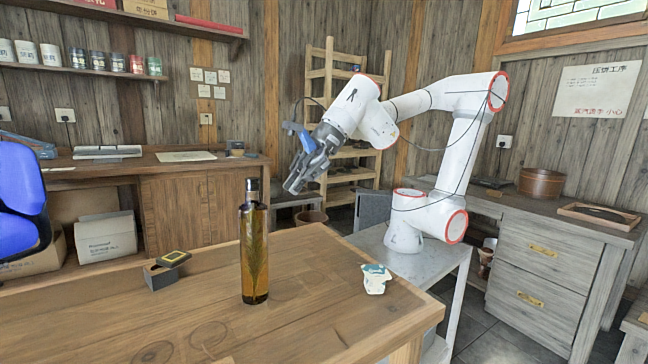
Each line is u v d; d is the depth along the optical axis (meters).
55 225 1.720
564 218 1.287
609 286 1.157
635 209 1.471
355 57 2.921
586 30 1.546
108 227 1.736
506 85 0.801
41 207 1.116
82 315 0.543
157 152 2.104
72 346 0.474
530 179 1.613
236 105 2.400
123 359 0.454
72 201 1.894
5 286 1.462
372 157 3.172
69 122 1.825
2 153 1.057
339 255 0.818
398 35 2.688
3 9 1.562
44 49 1.577
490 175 2.085
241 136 2.487
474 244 2.245
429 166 2.533
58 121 1.770
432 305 0.620
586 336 1.238
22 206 1.087
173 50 2.054
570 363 1.298
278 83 2.578
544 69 1.743
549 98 1.736
